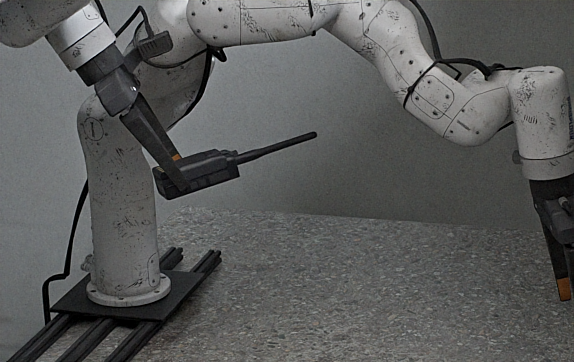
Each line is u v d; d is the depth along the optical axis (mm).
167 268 2486
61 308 2302
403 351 2183
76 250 3824
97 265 2319
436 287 2396
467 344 2198
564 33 3294
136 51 2058
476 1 3329
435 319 2283
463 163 3453
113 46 2059
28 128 3755
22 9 1944
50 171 3775
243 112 3573
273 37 1997
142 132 2035
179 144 3648
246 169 3616
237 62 3538
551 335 2216
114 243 2285
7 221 3857
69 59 2042
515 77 1984
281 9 1970
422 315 2298
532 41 3320
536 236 2585
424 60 1963
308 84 3503
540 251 2521
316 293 2390
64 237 3822
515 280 2411
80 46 2030
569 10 3275
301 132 3546
